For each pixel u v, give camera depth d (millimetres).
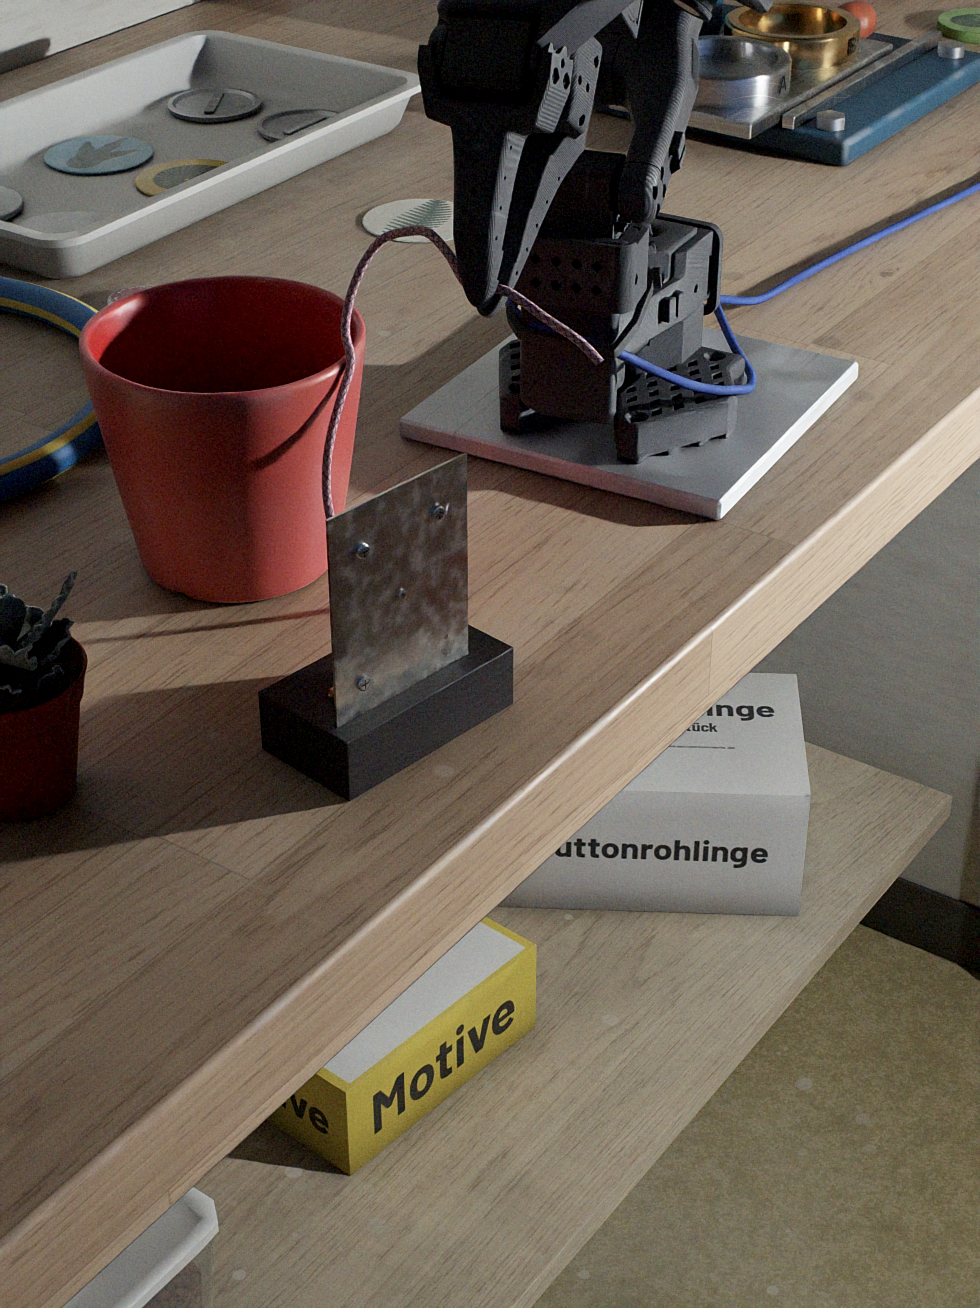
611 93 862
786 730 1724
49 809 710
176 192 1101
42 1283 576
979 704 1859
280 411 764
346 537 678
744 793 1653
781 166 1217
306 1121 1492
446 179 1199
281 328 845
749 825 1669
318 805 715
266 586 817
